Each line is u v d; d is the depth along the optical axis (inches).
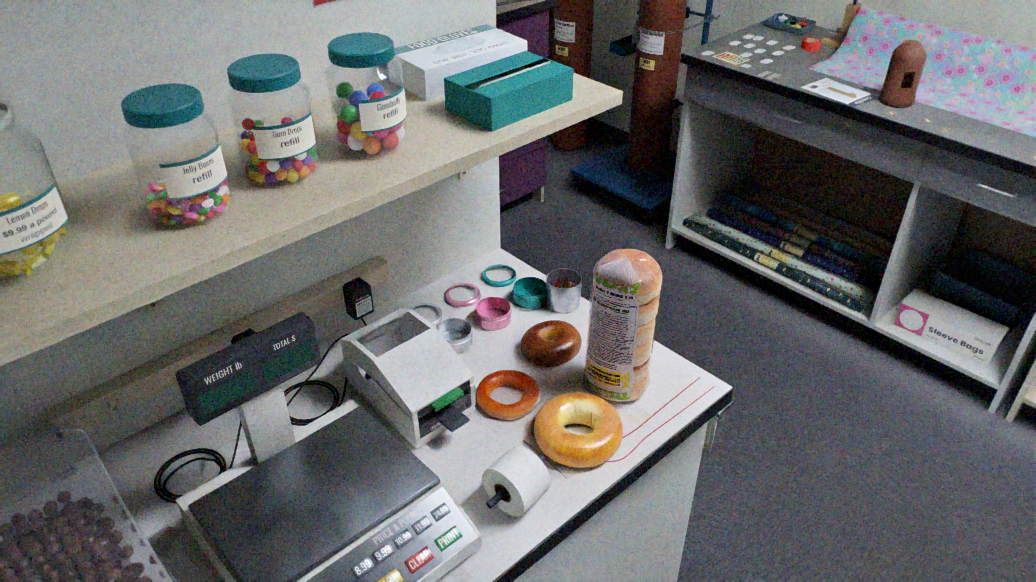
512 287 62.48
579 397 50.18
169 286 34.00
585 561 51.79
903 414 98.38
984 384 99.98
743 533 84.43
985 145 85.52
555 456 47.28
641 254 48.38
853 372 104.54
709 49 109.25
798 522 85.53
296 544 39.31
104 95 40.14
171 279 33.92
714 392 52.94
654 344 56.90
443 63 48.12
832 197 126.39
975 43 97.60
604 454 47.15
